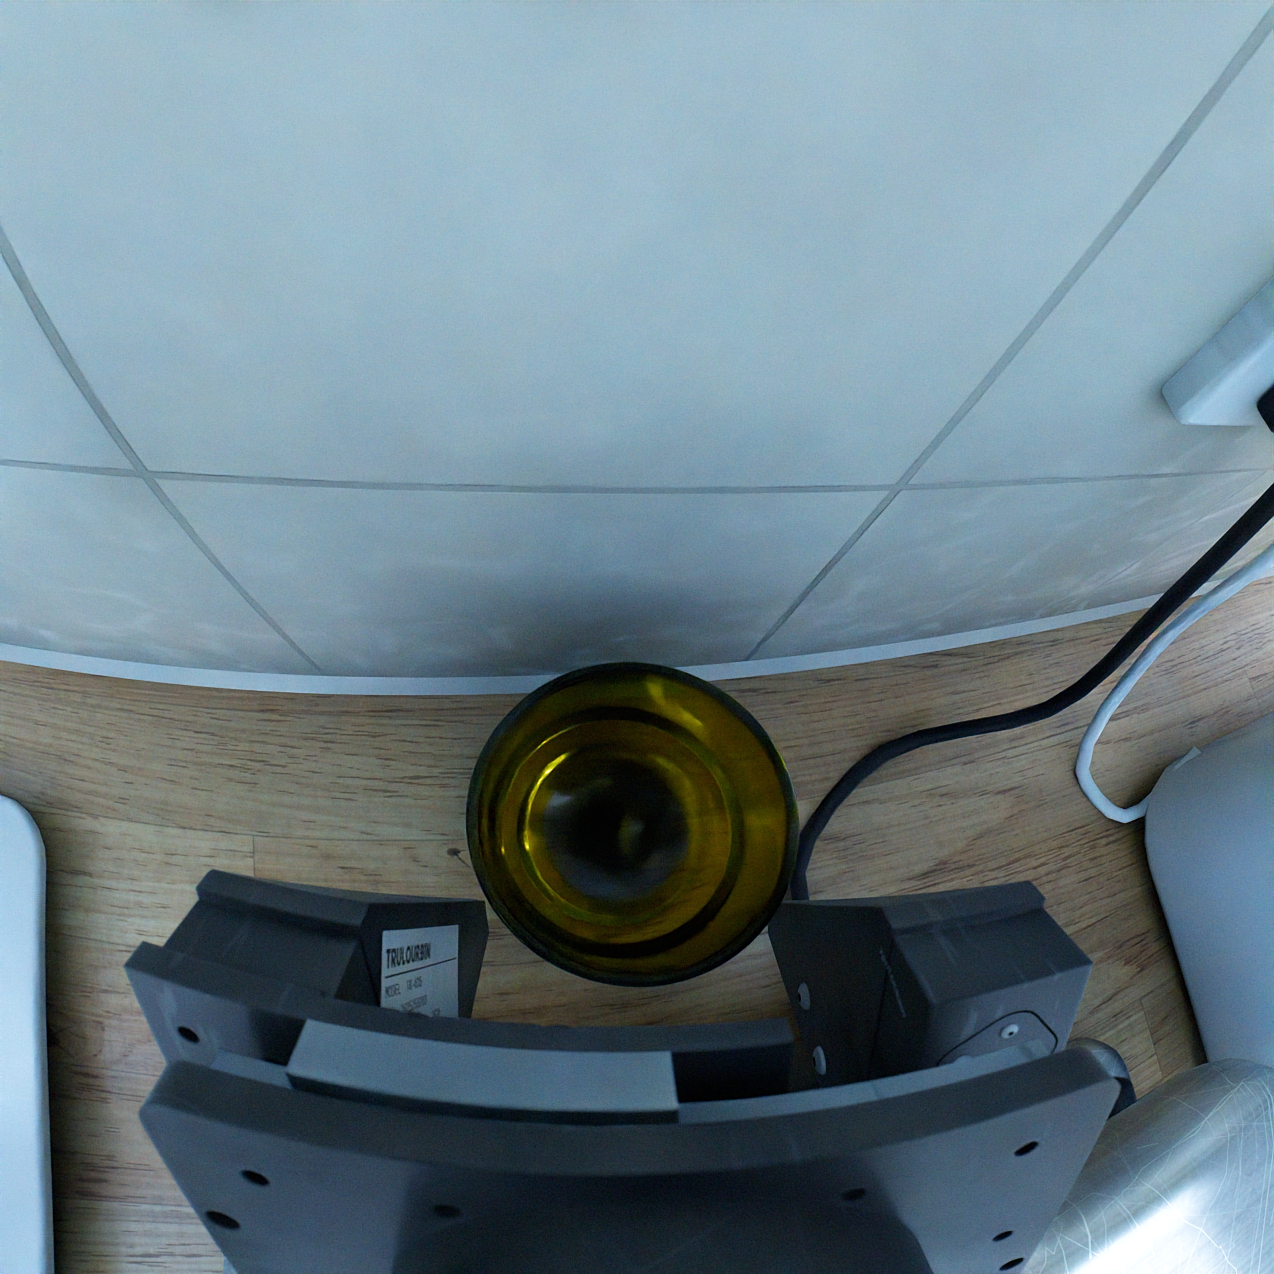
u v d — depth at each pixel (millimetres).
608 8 55
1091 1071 50
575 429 105
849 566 183
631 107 64
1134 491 191
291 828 149
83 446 74
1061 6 64
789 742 236
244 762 154
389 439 95
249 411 81
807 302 94
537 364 90
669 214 76
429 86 55
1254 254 108
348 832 158
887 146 75
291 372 78
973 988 69
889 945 79
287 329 72
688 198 75
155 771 135
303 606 136
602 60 59
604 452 112
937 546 186
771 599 191
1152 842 238
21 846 86
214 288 63
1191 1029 199
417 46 51
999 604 260
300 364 77
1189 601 356
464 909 108
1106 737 283
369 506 108
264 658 160
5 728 109
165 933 107
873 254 89
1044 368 122
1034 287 102
